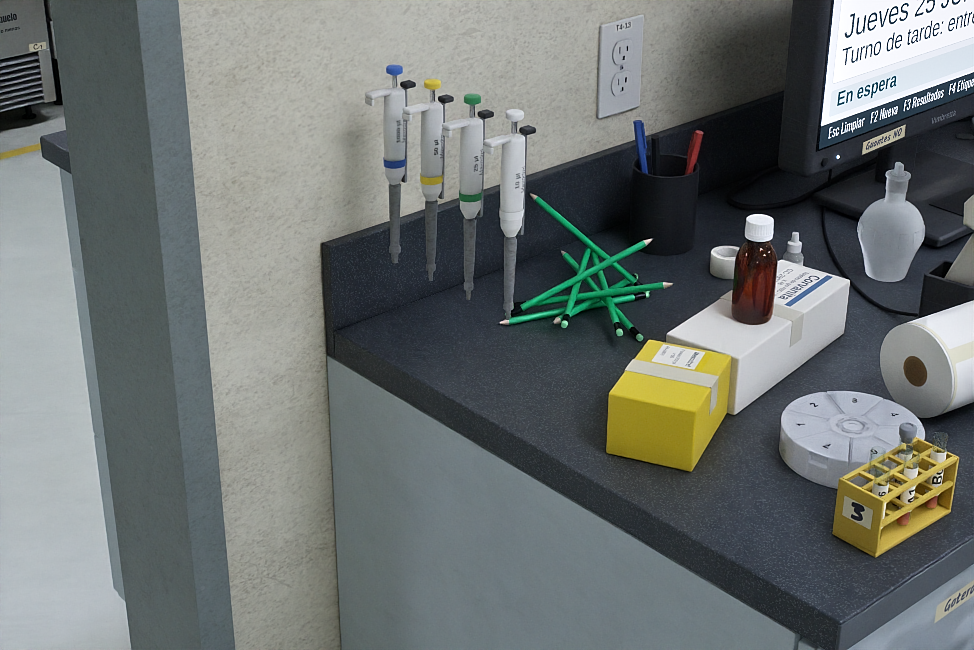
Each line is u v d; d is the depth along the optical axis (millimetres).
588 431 1542
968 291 1672
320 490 1828
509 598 1628
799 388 1618
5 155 4710
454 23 1717
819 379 1635
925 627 1438
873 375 1643
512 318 1742
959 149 2231
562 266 1881
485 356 1679
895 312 1764
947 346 1516
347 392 1748
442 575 1713
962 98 2018
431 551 1716
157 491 1732
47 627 2714
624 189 1975
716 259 1845
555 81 1852
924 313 1715
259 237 1640
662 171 1940
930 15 1900
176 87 1497
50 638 2687
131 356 1677
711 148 2063
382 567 1806
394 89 1609
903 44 1884
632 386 1486
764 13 2068
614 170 1949
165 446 1681
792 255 1910
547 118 1865
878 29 1838
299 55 1594
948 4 1918
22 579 2836
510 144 1483
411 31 1680
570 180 1902
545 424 1553
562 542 1529
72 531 2970
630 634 1492
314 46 1602
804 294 1664
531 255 1902
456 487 1640
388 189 1737
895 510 1413
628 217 1999
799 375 1643
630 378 1499
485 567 1645
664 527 1406
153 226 1547
